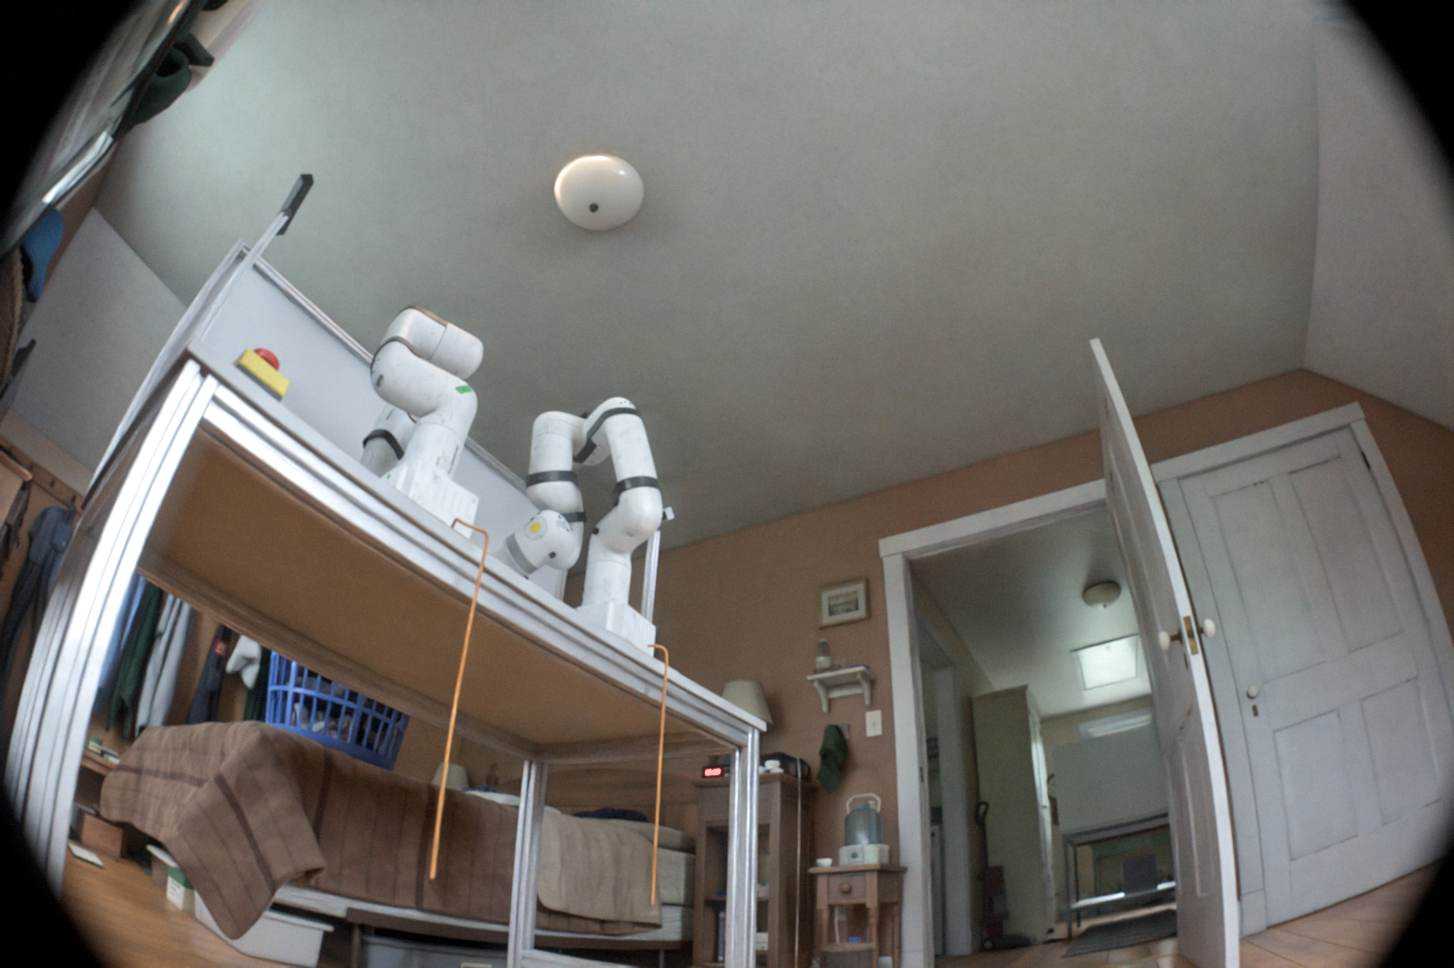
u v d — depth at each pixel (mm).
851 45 1689
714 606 3736
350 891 1376
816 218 2235
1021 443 3206
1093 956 2352
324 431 1305
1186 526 2598
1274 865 1748
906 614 3129
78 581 700
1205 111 1659
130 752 1929
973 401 2977
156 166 1765
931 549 3267
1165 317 2455
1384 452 2150
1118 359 2687
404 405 926
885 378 2884
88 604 372
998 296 2470
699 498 3669
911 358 2778
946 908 3809
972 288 2449
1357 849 1560
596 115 1902
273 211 2071
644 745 1476
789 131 1954
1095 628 5104
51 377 2006
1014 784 4505
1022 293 2446
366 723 1855
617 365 2857
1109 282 2348
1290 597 2205
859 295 2515
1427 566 1823
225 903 1038
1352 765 1735
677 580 3961
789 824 2648
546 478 1206
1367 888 1451
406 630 1029
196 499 719
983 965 2821
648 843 2507
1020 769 4539
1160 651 1985
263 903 1079
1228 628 2312
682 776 3148
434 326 1077
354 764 1531
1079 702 6827
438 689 1287
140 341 2296
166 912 1231
